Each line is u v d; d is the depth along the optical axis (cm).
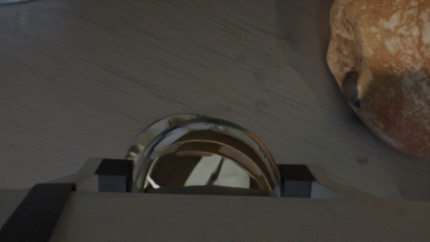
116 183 14.3
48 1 21.6
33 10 21.5
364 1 19.6
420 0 18.1
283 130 22.6
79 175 14.0
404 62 18.6
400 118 19.5
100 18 21.9
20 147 21.0
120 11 22.0
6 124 21.0
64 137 21.3
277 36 22.8
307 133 22.7
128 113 21.7
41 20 21.5
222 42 22.5
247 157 13.7
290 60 22.8
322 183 14.2
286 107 22.7
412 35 18.2
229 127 14.0
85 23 21.7
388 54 18.9
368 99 20.5
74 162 21.2
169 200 10.5
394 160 23.1
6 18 21.3
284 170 15.2
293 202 10.7
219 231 9.3
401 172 23.1
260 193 13.7
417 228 9.8
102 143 21.5
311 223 9.8
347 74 21.6
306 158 22.6
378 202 11.0
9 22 21.3
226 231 9.3
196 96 22.2
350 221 9.9
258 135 22.4
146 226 9.4
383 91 19.6
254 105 22.5
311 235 9.3
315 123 22.8
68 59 21.5
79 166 21.3
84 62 21.6
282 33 22.9
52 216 8.5
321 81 22.9
